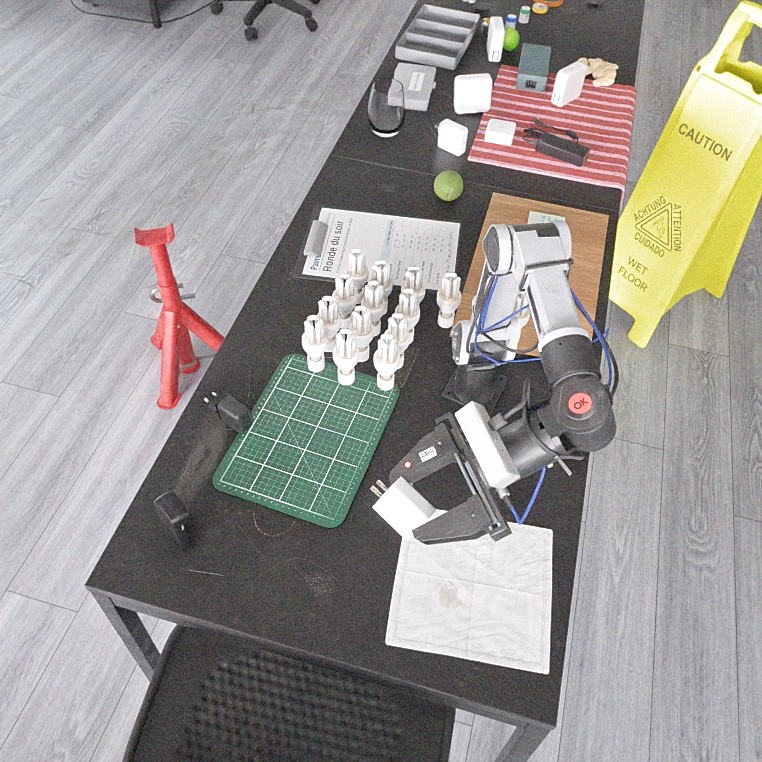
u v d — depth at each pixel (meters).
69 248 2.583
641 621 1.807
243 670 1.239
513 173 1.704
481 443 0.753
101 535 1.900
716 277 2.428
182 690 1.204
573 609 1.820
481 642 1.014
